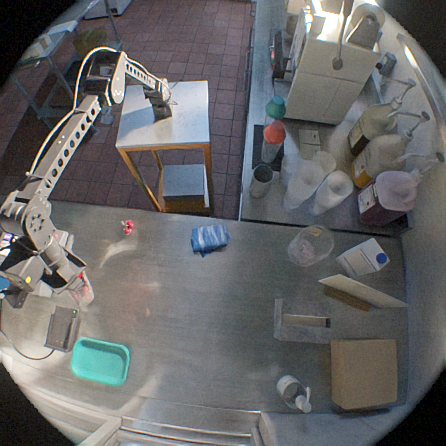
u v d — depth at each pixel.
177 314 0.784
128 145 0.985
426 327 0.698
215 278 0.829
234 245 0.872
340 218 0.942
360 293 0.738
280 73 1.148
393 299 0.653
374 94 1.110
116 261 0.840
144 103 1.070
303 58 0.810
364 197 0.892
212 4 3.051
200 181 1.642
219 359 0.739
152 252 0.855
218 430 0.664
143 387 0.701
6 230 0.362
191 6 3.026
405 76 0.888
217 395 0.701
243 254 0.861
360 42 0.731
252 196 0.966
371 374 0.647
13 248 0.382
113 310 0.781
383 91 1.068
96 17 2.968
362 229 0.928
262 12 1.470
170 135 1.005
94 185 1.973
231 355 0.744
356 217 0.946
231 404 0.692
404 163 0.826
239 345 0.756
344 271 0.838
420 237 0.792
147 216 0.903
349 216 0.946
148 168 2.042
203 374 0.722
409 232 0.855
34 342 0.728
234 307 0.797
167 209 1.677
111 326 0.763
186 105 1.068
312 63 0.823
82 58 2.209
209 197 1.503
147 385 0.704
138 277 0.823
